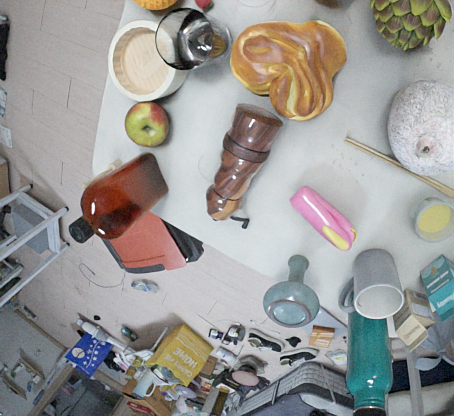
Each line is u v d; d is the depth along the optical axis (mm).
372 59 325
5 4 1227
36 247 1760
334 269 497
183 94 438
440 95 243
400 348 1443
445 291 359
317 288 529
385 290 435
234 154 383
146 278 1863
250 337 1691
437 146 259
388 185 395
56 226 1752
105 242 1123
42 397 2678
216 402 1949
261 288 1557
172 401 2651
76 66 1284
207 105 435
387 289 433
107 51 1194
